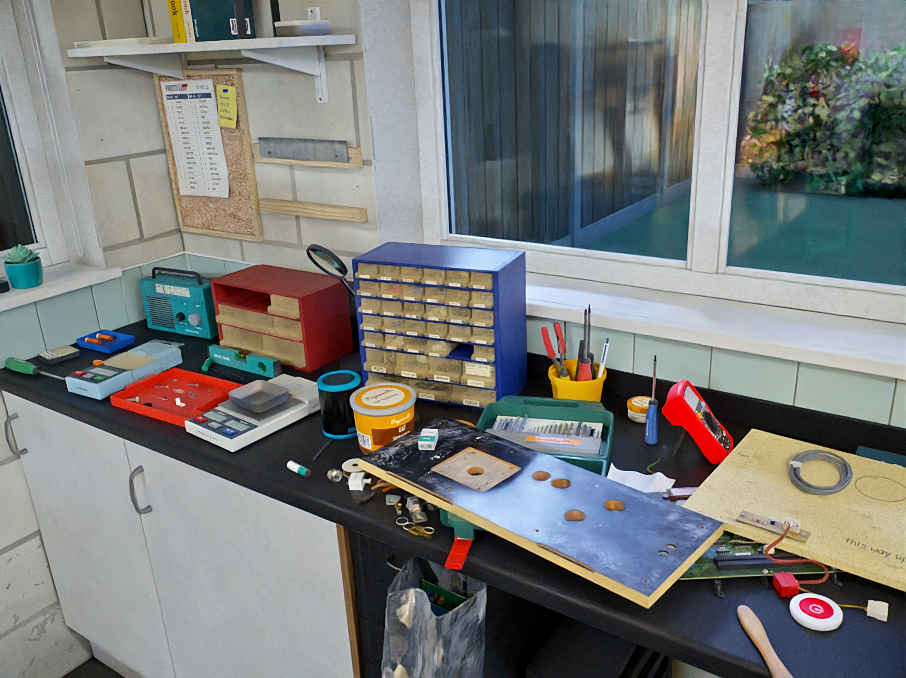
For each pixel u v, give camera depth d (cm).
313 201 192.3
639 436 143.8
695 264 159.8
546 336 155.1
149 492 164.9
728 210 153.5
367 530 124.0
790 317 147.2
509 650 133.7
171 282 203.0
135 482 167.1
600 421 146.5
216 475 144.2
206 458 144.5
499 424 146.4
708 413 134.6
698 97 149.9
